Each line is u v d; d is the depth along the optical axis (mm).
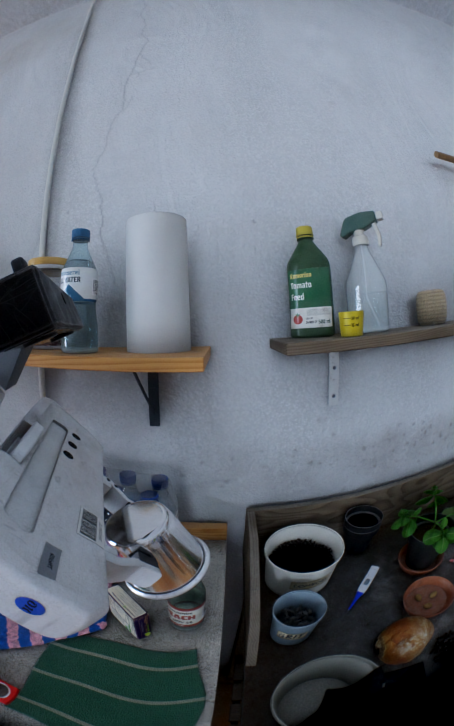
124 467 596
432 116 544
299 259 501
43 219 675
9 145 759
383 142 570
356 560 349
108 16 785
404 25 577
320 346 397
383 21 596
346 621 194
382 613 173
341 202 577
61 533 93
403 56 571
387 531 401
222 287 603
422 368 502
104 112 708
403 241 542
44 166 720
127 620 233
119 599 265
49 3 791
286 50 644
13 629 174
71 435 212
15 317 100
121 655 174
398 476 476
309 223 586
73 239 482
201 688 108
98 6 812
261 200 611
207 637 217
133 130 685
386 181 562
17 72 822
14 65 837
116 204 666
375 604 204
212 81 666
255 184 617
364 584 265
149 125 679
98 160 691
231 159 633
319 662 109
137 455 595
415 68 561
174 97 679
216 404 581
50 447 171
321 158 596
